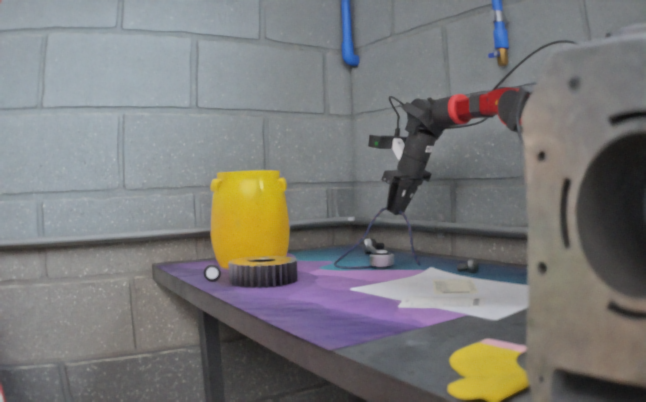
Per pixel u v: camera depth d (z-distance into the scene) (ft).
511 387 1.273
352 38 4.938
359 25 4.830
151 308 3.982
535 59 3.205
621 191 1.019
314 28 4.769
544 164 0.957
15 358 3.323
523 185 3.390
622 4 2.544
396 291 2.725
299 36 4.682
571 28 2.921
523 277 2.914
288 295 2.719
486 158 3.650
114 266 3.815
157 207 4.006
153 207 3.988
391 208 3.606
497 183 3.590
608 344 0.831
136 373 3.899
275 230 3.515
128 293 3.878
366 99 4.814
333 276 3.250
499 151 3.543
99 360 3.734
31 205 3.432
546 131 0.947
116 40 3.754
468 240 3.837
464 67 3.764
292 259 3.128
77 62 3.588
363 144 4.888
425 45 4.102
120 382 3.819
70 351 3.596
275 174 3.600
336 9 4.904
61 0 3.458
